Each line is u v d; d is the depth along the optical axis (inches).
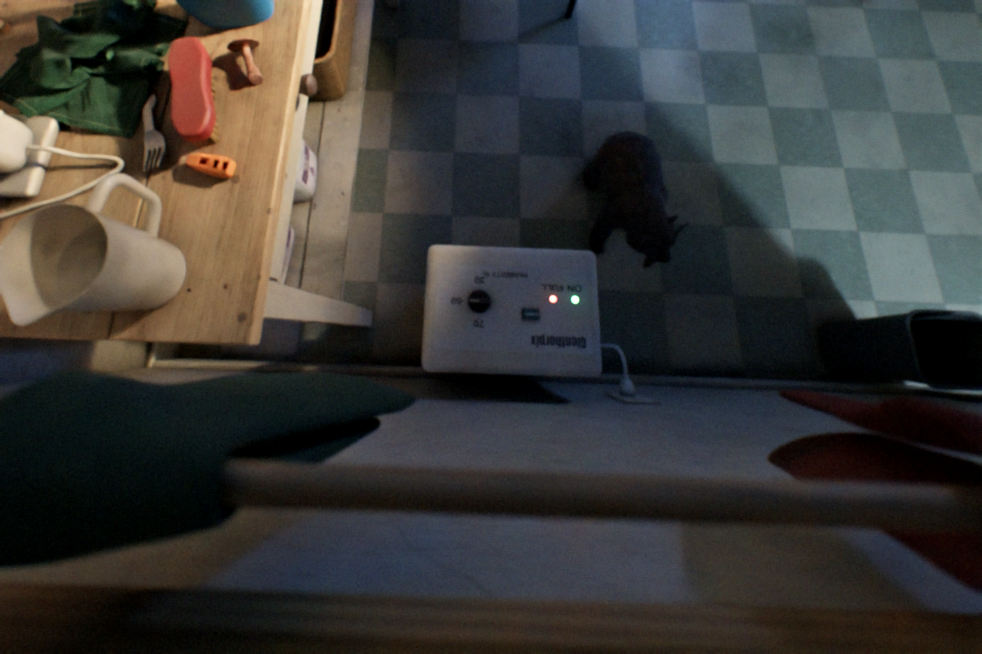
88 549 5.39
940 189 58.13
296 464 5.86
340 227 46.34
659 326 52.46
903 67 63.43
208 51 21.29
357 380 11.94
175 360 47.20
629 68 62.55
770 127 60.29
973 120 61.17
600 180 52.90
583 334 31.50
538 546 10.01
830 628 6.31
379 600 6.57
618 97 61.19
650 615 6.45
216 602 6.38
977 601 8.45
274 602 6.43
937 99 62.02
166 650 5.42
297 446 8.37
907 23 65.65
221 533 10.08
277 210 19.69
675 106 60.95
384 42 63.04
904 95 62.11
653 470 16.16
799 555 10.04
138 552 9.12
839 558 9.96
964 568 6.31
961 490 5.85
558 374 30.97
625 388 35.21
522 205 56.45
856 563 9.76
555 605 6.61
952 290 54.33
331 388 10.13
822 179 58.23
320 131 49.60
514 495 5.61
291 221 46.43
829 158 59.12
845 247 55.65
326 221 46.50
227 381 9.02
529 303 32.05
